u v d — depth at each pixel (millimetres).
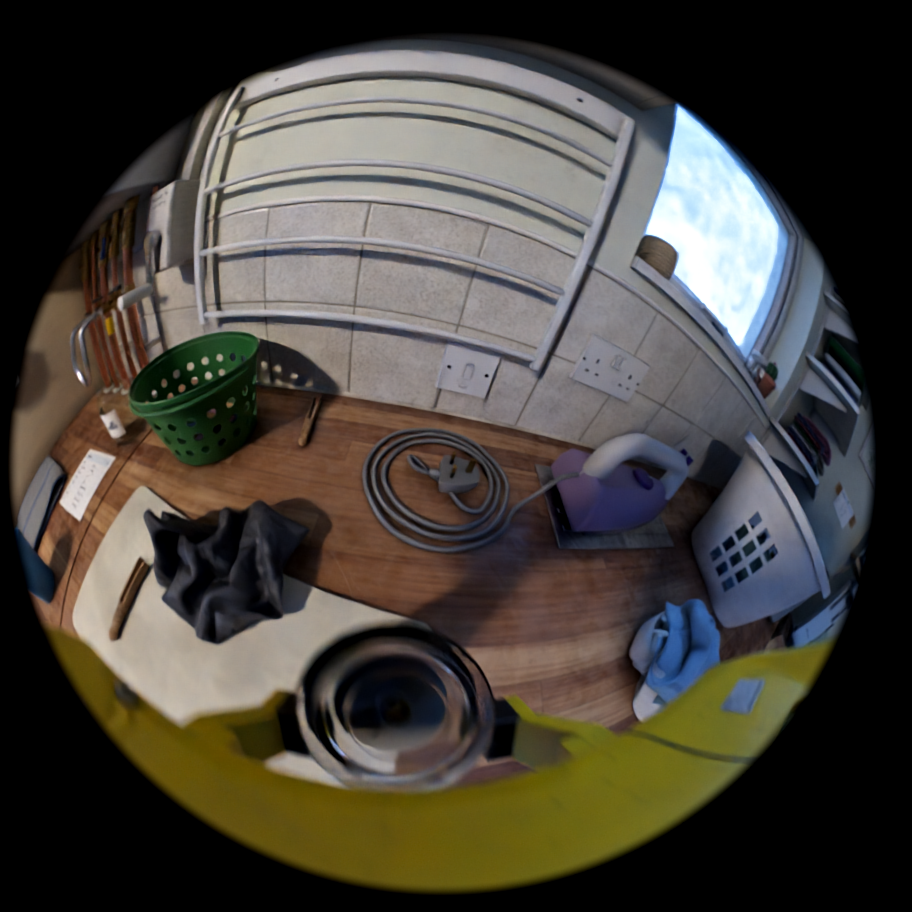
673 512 421
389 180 183
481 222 229
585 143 112
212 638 127
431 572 244
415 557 252
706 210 152
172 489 209
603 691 172
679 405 403
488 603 233
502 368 382
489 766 115
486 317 324
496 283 288
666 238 255
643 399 404
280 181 153
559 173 161
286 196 174
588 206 188
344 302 303
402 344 355
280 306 294
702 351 307
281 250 233
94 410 204
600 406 424
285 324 316
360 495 287
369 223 225
